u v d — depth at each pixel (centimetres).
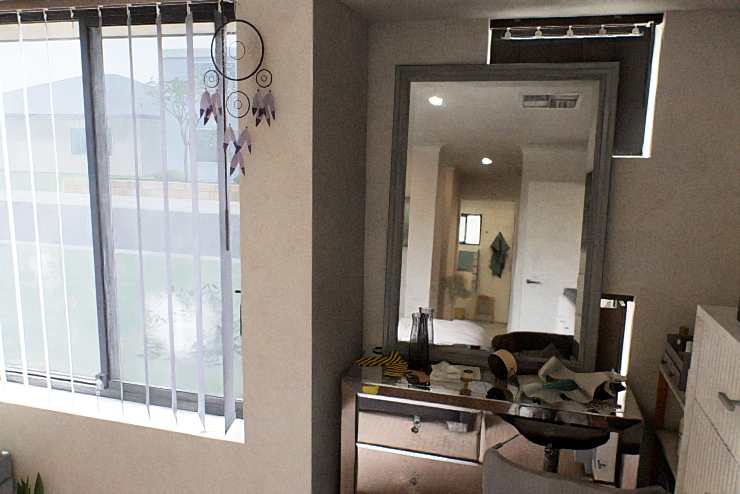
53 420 223.5
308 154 177.2
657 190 208.6
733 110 198.0
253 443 200.0
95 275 226.1
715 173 202.6
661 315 215.1
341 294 215.6
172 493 213.3
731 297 207.6
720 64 196.9
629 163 209.6
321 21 177.0
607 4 191.1
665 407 216.5
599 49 211.2
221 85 186.8
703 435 131.9
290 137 177.9
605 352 228.1
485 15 211.0
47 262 237.1
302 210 180.8
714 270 207.7
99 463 220.6
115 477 219.6
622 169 210.6
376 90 230.5
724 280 207.4
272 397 194.9
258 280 189.1
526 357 219.0
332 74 189.9
